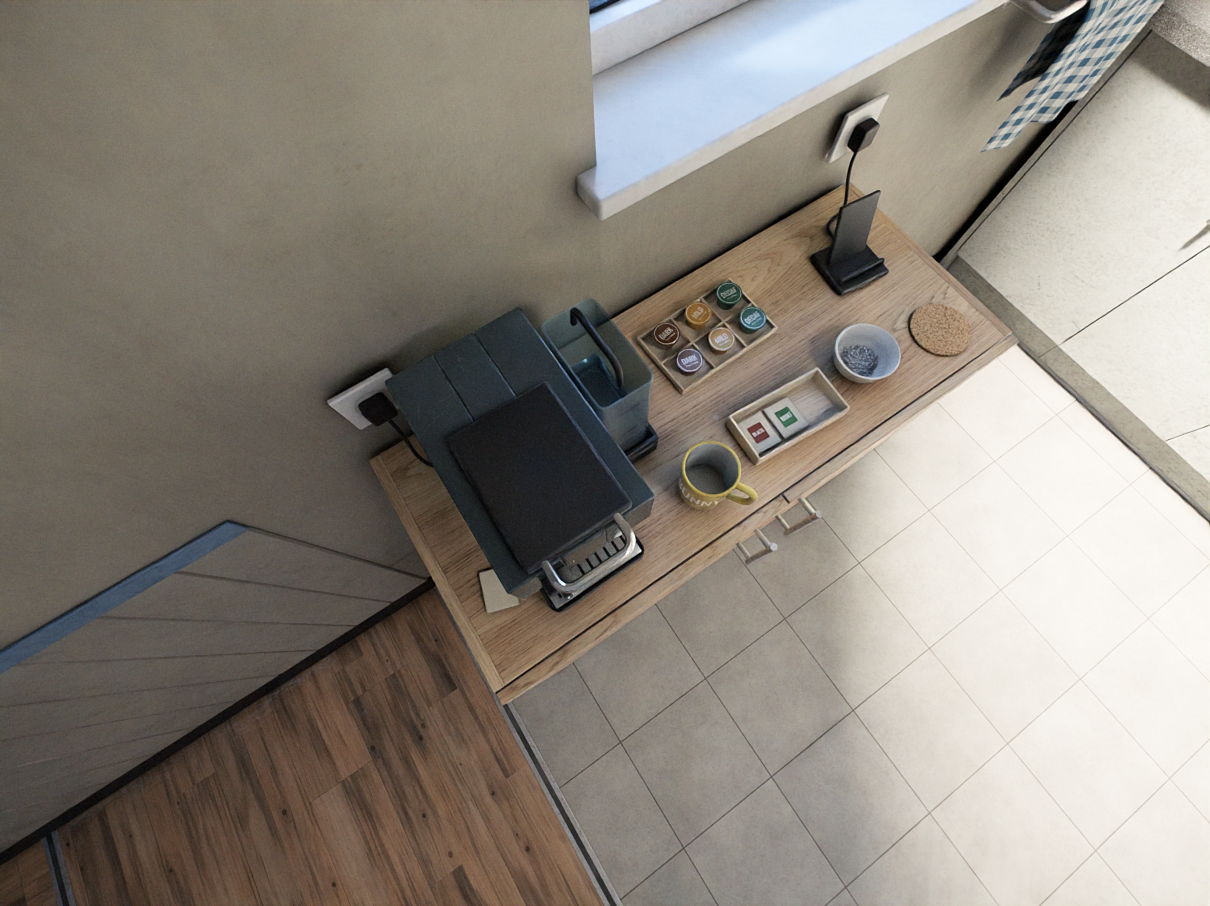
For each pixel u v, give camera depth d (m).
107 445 0.527
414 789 1.421
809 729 1.453
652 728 1.460
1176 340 1.396
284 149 0.402
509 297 0.700
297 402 0.632
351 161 0.438
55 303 0.398
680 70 0.648
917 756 1.427
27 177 0.331
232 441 0.622
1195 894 1.315
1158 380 1.482
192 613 0.886
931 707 1.466
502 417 0.520
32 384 0.436
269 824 1.399
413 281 0.582
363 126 0.421
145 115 0.340
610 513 0.486
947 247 1.869
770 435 0.793
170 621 0.866
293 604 1.099
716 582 1.590
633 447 0.760
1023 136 1.372
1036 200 1.498
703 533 0.757
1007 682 1.484
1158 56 1.146
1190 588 1.560
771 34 0.667
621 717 1.471
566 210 0.630
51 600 0.666
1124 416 1.675
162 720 1.207
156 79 0.329
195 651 1.012
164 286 0.433
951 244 1.870
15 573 0.594
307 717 1.484
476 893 1.341
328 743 1.461
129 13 0.300
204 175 0.386
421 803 1.409
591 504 0.489
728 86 0.638
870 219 0.850
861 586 1.578
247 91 0.360
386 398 0.667
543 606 0.727
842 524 1.642
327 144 0.417
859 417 0.813
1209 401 1.407
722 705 1.477
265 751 1.457
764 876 1.343
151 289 0.429
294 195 0.434
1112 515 1.637
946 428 1.743
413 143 0.456
